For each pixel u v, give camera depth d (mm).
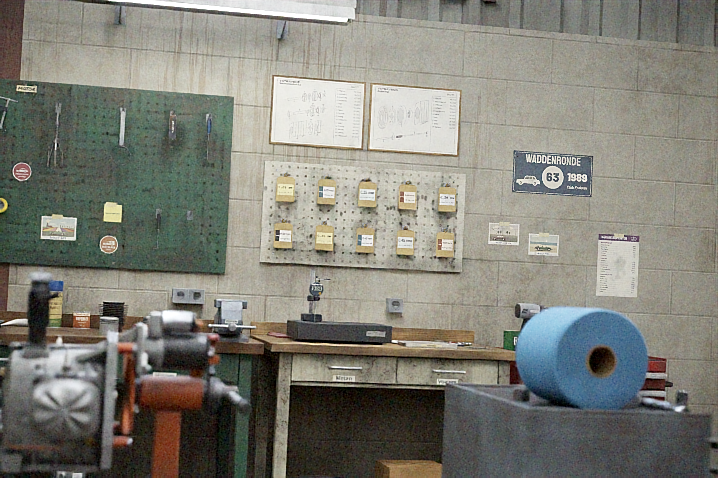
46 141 5621
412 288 5959
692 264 6245
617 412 2993
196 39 5784
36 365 2902
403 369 5228
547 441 2956
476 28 6052
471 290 6017
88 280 5663
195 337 3059
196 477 5738
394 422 5927
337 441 5871
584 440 2975
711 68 6290
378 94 5942
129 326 5651
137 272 5707
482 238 6034
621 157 6184
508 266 6056
